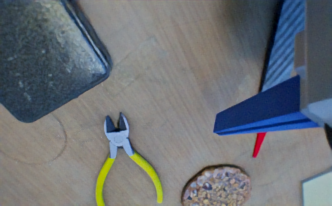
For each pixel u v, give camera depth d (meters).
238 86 0.217
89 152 0.220
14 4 0.140
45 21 0.147
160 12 0.176
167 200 0.268
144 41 0.184
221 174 0.252
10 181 0.219
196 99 0.215
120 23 0.175
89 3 0.165
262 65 0.212
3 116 0.190
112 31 0.176
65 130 0.206
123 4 0.169
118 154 0.227
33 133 0.202
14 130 0.197
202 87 0.211
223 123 0.172
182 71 0.200
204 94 0.214
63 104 0.177
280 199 0.305
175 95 0.209
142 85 0.200
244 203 0.285
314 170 0.291
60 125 0.203
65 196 0.239
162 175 0.249
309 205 0.313
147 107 0.210
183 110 0.218
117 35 0.178
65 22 0.150
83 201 0.246
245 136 0.245
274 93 0.135
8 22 0.144
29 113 0.173
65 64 0.161
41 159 0.214
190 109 0.219
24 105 0.169
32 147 0.207
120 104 0.204
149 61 0.191
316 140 0.268
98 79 0.172
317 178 0.290
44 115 0.178
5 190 0.223
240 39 0.197
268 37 0.200
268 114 0.133
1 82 0.159
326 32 0.084
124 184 0.246
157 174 0.247
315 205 0.315
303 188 0.294
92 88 0.193
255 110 0.145
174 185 0.259
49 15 0.146
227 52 0.200
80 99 0.195
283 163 0.275
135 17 0.175
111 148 0.213
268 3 0.187
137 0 0.170
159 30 0.182
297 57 0.093
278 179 0.286
